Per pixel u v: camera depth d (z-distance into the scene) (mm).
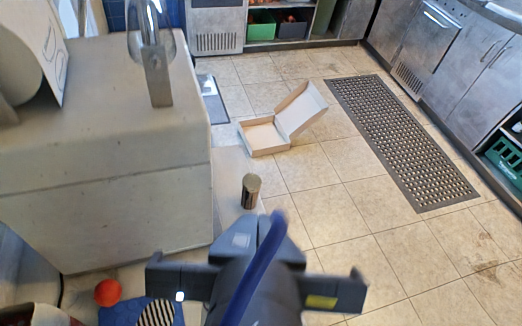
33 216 460
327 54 3130
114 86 441
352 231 1863
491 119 2055
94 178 436
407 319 1567
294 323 150
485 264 1809
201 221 627
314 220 1883
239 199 837
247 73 2787
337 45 3238
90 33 2240
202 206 582
